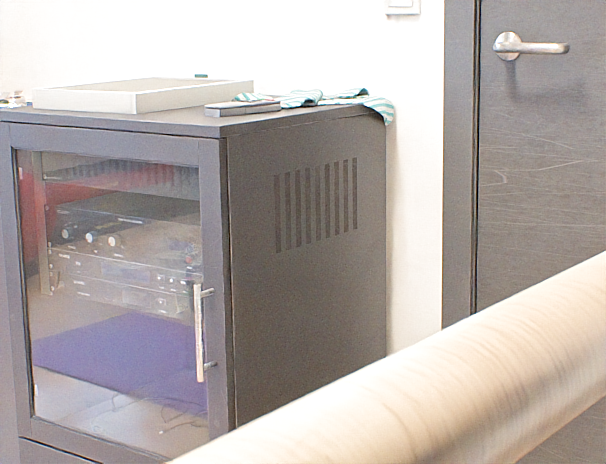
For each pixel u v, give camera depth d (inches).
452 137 84.46
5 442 94.77
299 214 79.14
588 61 77.49
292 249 78.95
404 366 11.36
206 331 75.14
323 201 81.33
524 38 80.06
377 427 10.20
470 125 83.35
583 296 14.16
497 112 82.39
